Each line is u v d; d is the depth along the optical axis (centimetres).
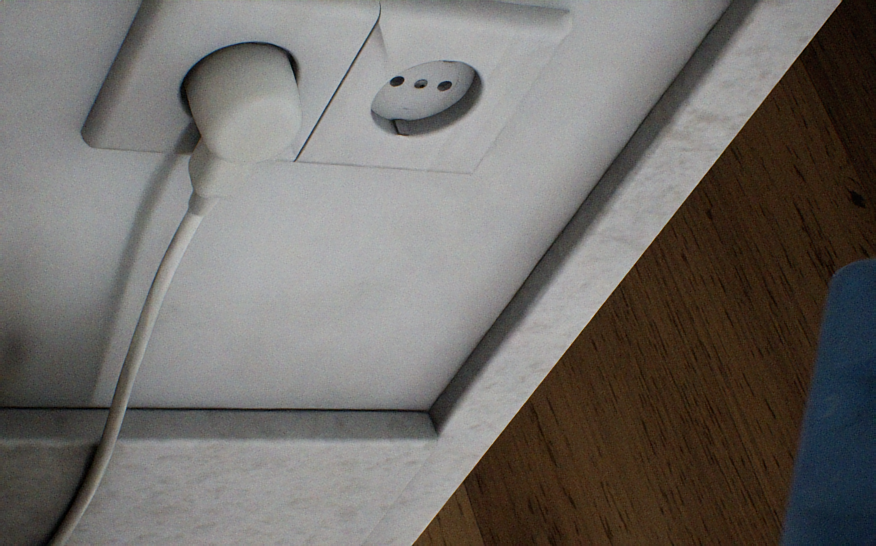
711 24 78.3
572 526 113.2
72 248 78.2
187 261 80.8
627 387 121.5
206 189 72.4
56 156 73.8
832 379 8.2
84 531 91.2
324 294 85.2
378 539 100.7
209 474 90.3
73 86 71.1
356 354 89.5
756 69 79.2
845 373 8.1
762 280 132.5
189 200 74.1
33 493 87.5
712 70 78.6
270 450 90.1
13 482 86.4
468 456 96.7
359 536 98.6
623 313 125.2
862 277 8.3
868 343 8.0
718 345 127.0
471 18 72.9
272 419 90.5
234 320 84.9
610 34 77.1
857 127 147.0
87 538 91.7
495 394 92.9
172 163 75.9
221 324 84.9
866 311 8.1
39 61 69.7
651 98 80.9
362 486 94.9
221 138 70.1
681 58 79.4
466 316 89.5
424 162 78.3
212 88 70.0
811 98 146.8
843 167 143.4
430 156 78.1
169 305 82.8
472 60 74.3
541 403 117.8
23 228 76.4
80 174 74.9
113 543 92.7
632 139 82.5
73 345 83.1
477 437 95.5
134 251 79.4
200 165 72.1
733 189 136.8
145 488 89.7
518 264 87.5
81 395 86.1
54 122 72.3
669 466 119.1
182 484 90.3
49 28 68.6
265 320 85.5
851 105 148.3
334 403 92.1
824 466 7.9
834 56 151.2
